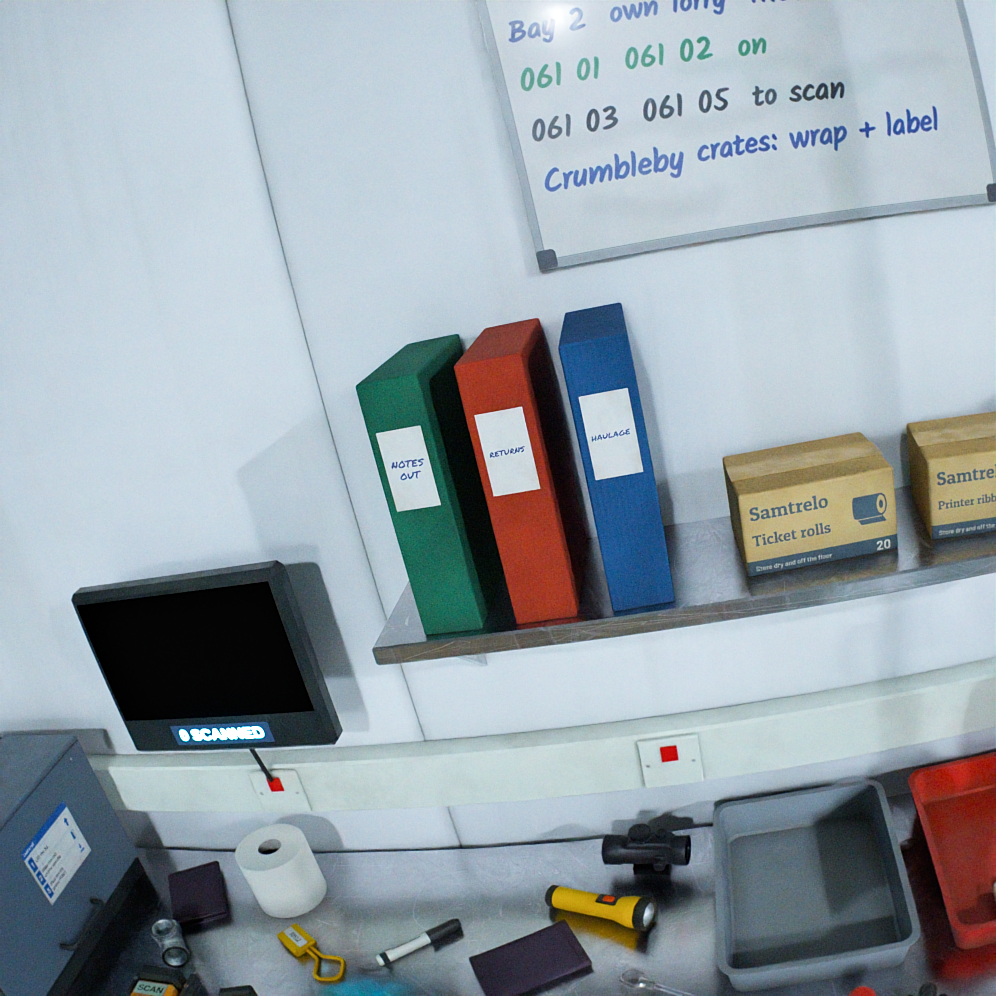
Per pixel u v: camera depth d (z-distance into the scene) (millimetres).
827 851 1204
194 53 1070
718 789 1343
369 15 1029
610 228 1071
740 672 1267
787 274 1072
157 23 1060
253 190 1128
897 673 1234
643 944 1134
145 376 1241
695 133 1016
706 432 1156
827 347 1095
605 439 943
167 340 1217
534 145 1048
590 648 1286
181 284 1186
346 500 1261
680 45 980
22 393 1282
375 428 976
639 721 1303
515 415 949
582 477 1201
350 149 1093
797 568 1001
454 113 1061
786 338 1099
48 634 1437
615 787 1306
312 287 1163
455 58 1036
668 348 1126
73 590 1393
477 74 1040
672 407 1151
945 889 992
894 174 993
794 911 1111
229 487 1281
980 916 982
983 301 1040
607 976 1091
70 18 1067
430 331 1162
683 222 1056
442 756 1331
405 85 1056
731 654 1259
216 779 1420
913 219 1021
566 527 1043
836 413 1122
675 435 1163
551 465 1009
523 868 1345
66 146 1136
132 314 1211
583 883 1283
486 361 934
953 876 1070
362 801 1385
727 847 1272
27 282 1217
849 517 972
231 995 1114
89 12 1062
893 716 1203
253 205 1135
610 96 1015
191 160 1123
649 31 980
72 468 1312
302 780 1389
